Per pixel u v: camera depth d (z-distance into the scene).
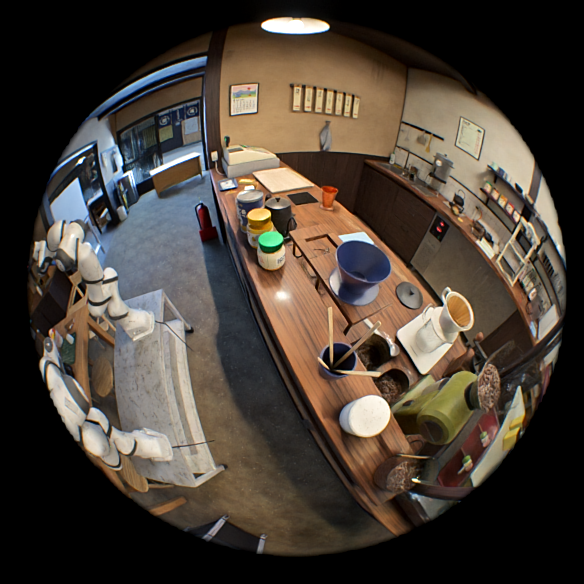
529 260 0.705
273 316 0.409
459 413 0.176
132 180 2.598
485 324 1.115
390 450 0.236
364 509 0.480
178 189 3.072
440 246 1.475
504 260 0.960
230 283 1.738
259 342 1.425
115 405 0.843
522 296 0.762
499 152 0.572
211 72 0.593
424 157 1.570
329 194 0.871
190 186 3.111
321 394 0.316
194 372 1.222
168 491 0.476
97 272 0.448
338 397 0.312
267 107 1.103
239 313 1.561
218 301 1.614
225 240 2.034
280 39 0.431
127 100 0.729
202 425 0.983
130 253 1.942
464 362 0.386
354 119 1.431
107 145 1.329
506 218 0.893
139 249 1.989
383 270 0.384
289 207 0.699
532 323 0.564
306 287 0.459
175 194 2.931
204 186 3.058
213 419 1.028
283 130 1.350
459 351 0.506
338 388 0.323
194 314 1.517
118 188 2.186
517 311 0.732
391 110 1.373
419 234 1.674
